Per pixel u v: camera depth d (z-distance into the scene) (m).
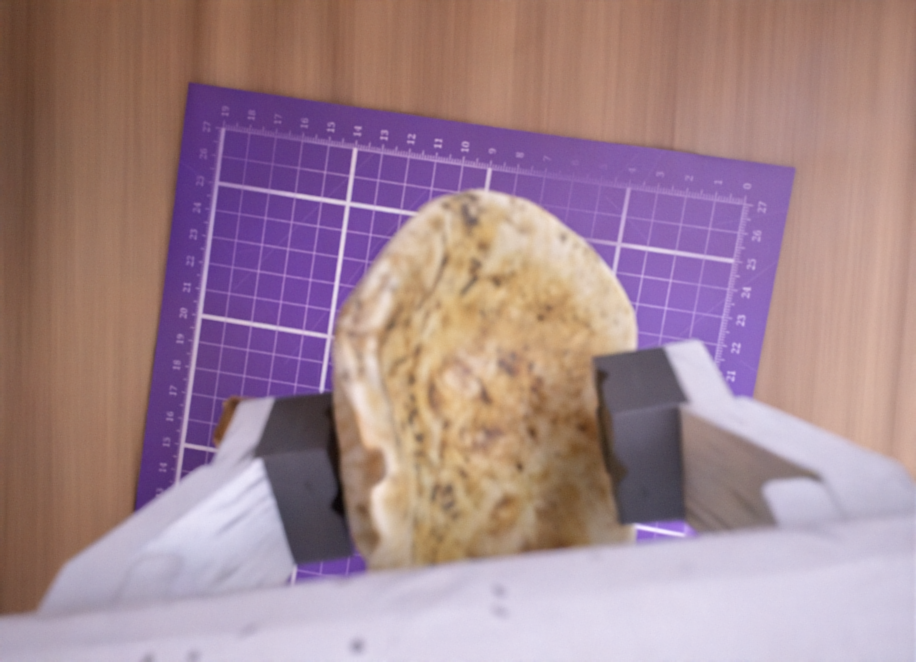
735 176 0.287
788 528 0.066
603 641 0.058
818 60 0.284
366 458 0.095
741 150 0.289
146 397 0.317
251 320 0.308
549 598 0.062
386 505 0.091
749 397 0.292
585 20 0.291
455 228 0.110
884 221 0.286
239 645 0.063
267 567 0.104
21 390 0.321
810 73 0.285
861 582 0.059
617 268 0.293
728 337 0.291
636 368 0.106
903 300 0.287
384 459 0.093
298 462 0.102
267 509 0.103
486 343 0.118
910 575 0.058
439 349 0.113
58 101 0.312
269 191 0.304
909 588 0.057
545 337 0.122
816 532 0.065
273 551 0.105
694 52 0.288
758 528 0.092
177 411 0.313
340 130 0.300
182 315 0.310
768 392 0.294
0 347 0.321
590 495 0.120
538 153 0.293
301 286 0.305
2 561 0.327
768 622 0.057
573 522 0.118
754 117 0.288
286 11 0.301
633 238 0.292
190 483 0.098
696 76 0.289
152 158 0.310
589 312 0.123
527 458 0.118
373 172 0.300
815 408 0.292
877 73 0.283
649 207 0.291
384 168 0.299
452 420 0.113
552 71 0.293
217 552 0.097
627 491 0.103
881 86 0.283
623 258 0.293
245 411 0.112
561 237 0.119
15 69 0.313
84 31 0.309
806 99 0.286
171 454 0.314
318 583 0.069
